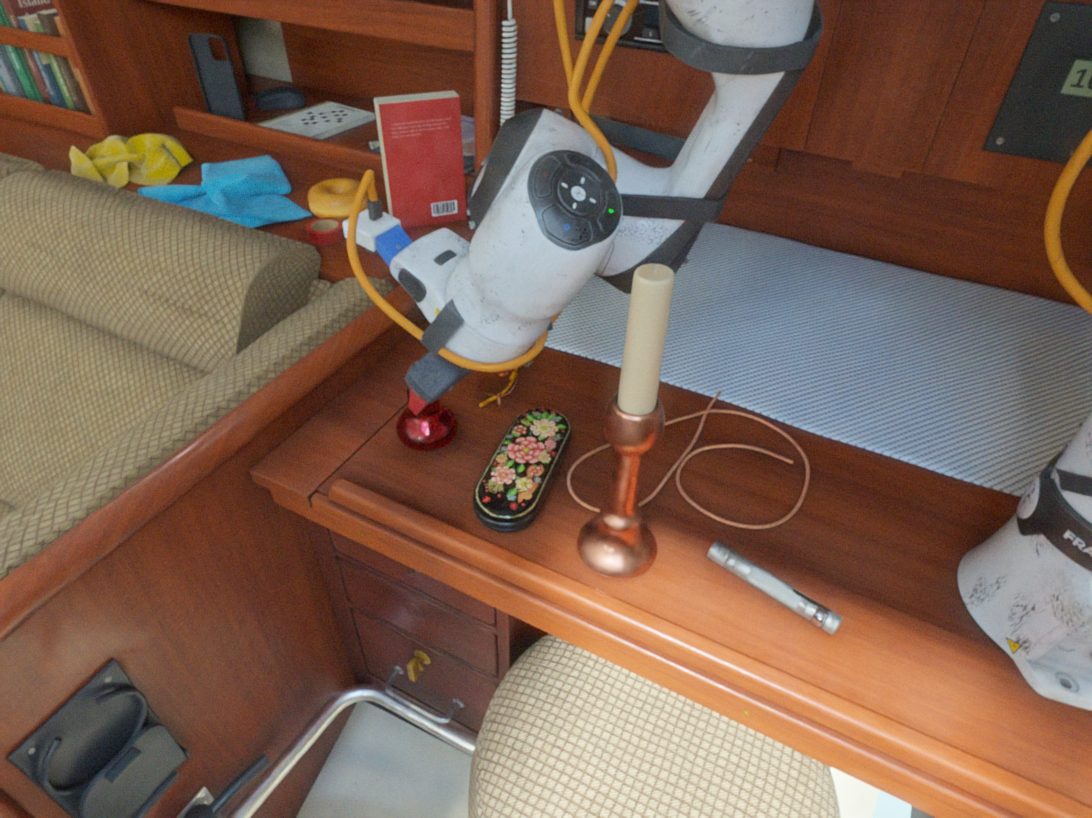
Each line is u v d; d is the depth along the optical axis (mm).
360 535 711
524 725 695
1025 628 553
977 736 518
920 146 740
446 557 634
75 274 961
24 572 533
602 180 459
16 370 1059
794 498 699
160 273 896
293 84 1610
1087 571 509
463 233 1046
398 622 868
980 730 521
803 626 586
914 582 623
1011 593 563
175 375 967
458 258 569
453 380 604
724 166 480
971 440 768
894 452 751
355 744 1076
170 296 890
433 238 577
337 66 1523
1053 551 527
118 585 612
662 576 622
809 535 662
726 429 777
